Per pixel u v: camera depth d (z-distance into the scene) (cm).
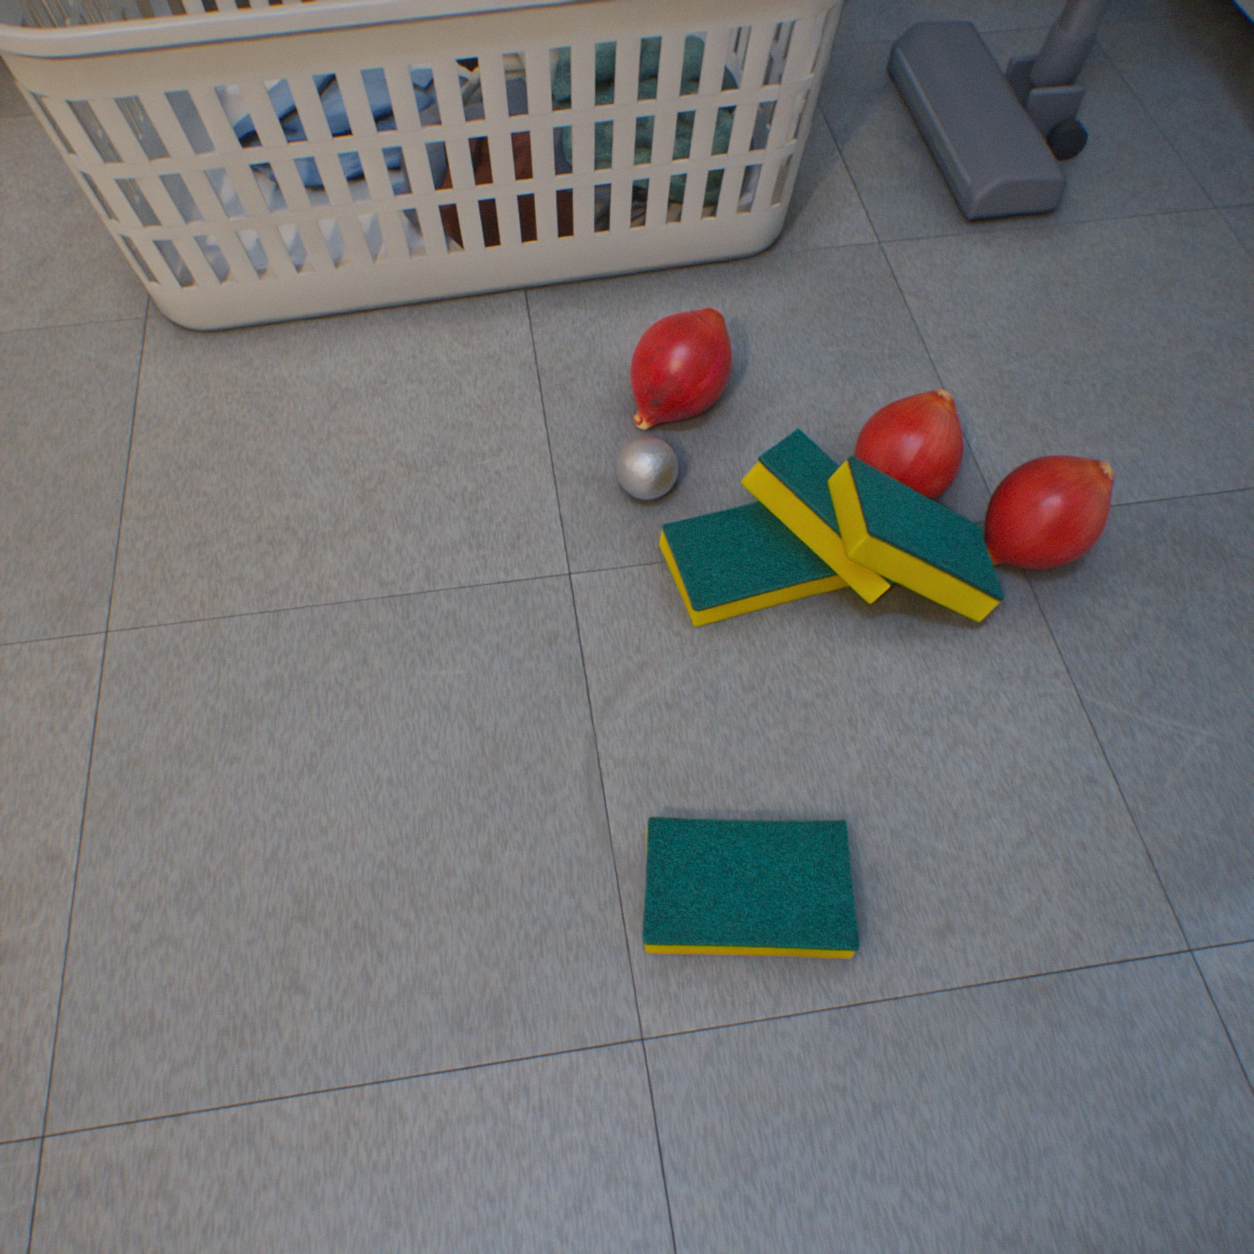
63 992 56.5
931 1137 52.7
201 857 60.5
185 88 65.6
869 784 63.0
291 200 74.1
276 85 92.0
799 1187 51.5
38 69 63.4
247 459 76.6
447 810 62.1
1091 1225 50.7
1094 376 81.1
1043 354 82.4
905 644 68.2
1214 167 95.2
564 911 58.9
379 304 84.2
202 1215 50.9
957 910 58.9
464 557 71.9
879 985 56.7
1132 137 97.6
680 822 59.1
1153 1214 50.9
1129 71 103.5
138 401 79.7
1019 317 84.7
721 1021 55.7
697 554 69.1
